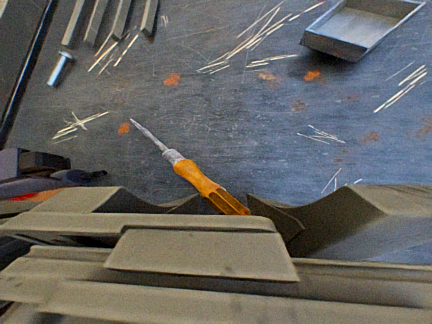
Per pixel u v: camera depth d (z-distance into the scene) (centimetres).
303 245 5.2
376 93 14.0
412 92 13.3
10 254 6.4
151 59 21.6
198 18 20.9
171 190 17.1
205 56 19.4
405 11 12.5
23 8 26.8
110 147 20.4
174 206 7.9
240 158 15.9
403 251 11.5
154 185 17.7
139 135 19.6
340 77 15.0
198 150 17.2
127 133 20.2
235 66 18.1
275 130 15.5
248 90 17.1
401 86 13.6
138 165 18.8
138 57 22.4
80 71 25.0
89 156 21.1
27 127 25.7
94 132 21.7
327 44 13.6
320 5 16.9
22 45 27.2
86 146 21.6
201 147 17.2
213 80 18.5
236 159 16.0
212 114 17.6
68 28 25.2
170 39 21.5
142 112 20.2
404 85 13.5
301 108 15.3
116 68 23.1
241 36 18.7
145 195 17.8
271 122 15.8
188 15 21.5
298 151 14.6
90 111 22.7
